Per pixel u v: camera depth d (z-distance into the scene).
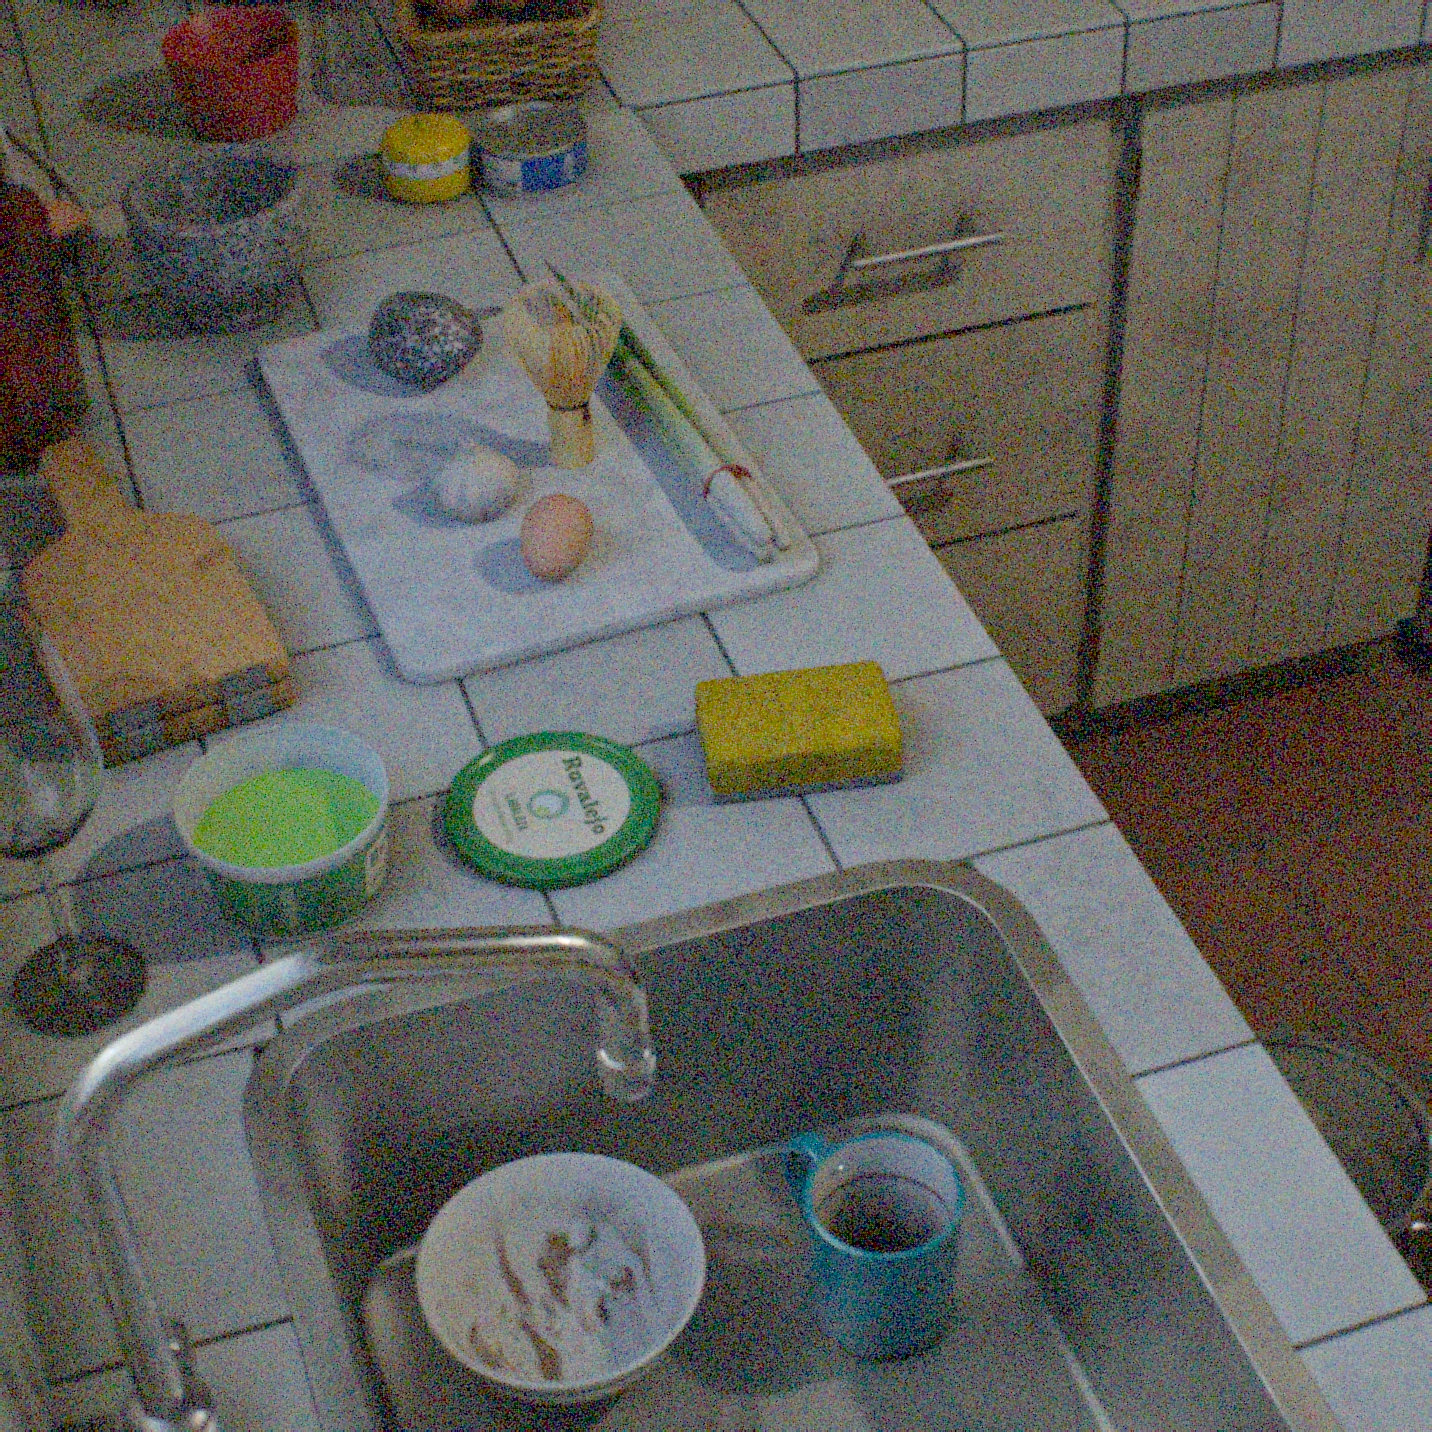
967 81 2.038
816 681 1.357
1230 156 2.213
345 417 1.604
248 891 1.235
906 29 2.038
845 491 1.547
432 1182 1.299
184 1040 0.831
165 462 1.591
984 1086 1.318
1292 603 2.607
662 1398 1.245
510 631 1.433
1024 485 2.379
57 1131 0.849
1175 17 2.068
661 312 1.710
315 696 1.411
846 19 2.054
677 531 1.501
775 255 2.121
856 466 1.567
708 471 1.502
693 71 1.988
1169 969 1.235
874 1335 1.243
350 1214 1.274
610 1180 1.283
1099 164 2.171
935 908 1.290
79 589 1.427
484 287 1.743
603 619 1.439
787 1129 1.366
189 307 1.687
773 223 2.100
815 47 2.016
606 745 1.360
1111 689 2.597
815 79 1.992
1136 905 1.270
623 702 1.400
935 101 2.040
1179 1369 1.135
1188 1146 1.150
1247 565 2.549
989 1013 1.292
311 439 1.586
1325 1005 2.411
